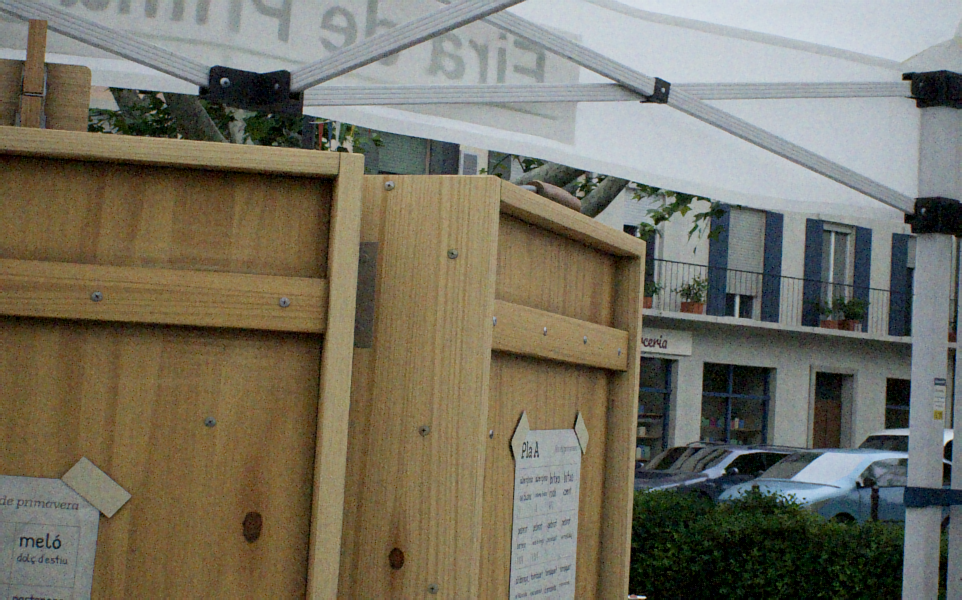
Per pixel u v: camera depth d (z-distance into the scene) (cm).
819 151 337.3
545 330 123.8
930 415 344.6
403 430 112.0
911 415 347.4
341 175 105.0
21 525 101.8
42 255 103.0
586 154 298.1
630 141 304.4
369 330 113.2
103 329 103.4
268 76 247.9
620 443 143.5
